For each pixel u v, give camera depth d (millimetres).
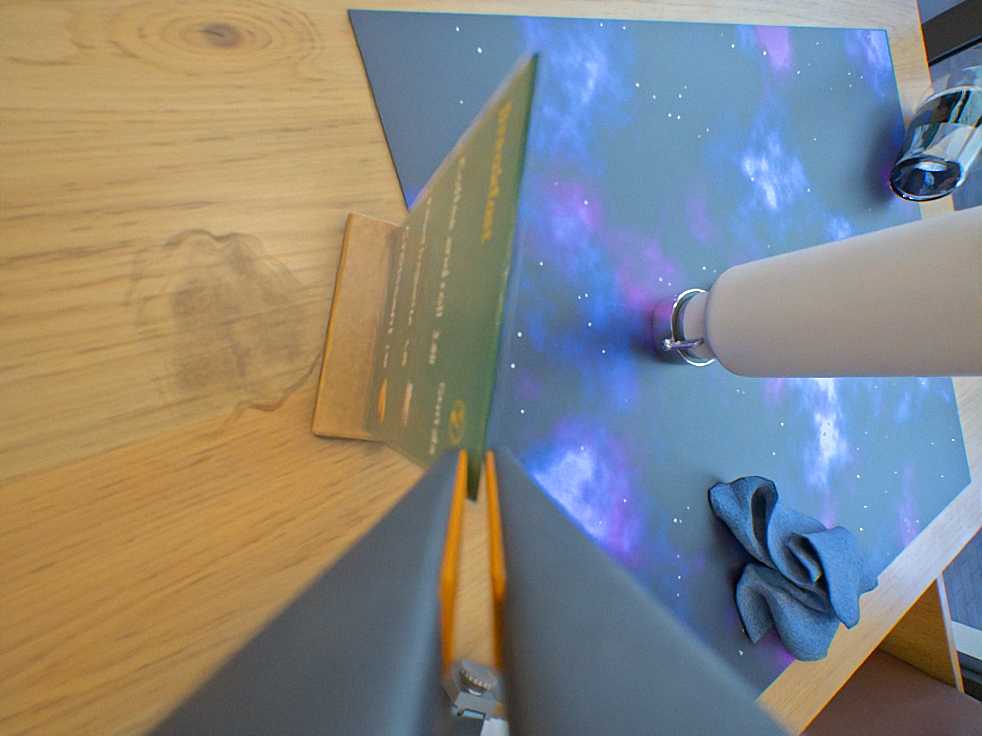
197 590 212
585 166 318
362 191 252
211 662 214
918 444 512
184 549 211
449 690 242
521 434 289
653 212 345
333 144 246
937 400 536
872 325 209
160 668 205
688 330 314
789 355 250
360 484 246
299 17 241
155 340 209
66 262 196
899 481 491
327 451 240
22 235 190
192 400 214
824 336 229
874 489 469
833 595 351
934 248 191
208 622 214
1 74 189
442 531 64
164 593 207
